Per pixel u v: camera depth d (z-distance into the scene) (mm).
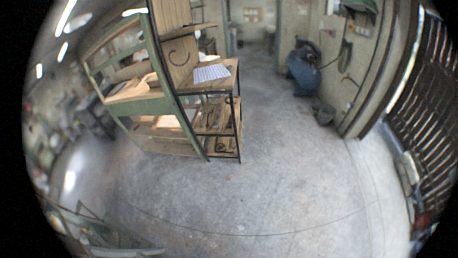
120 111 766
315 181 1031
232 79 681
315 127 1544
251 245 658
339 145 1297
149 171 1137
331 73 1541
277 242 659
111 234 403
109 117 1595
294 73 1916
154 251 415
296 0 1549
